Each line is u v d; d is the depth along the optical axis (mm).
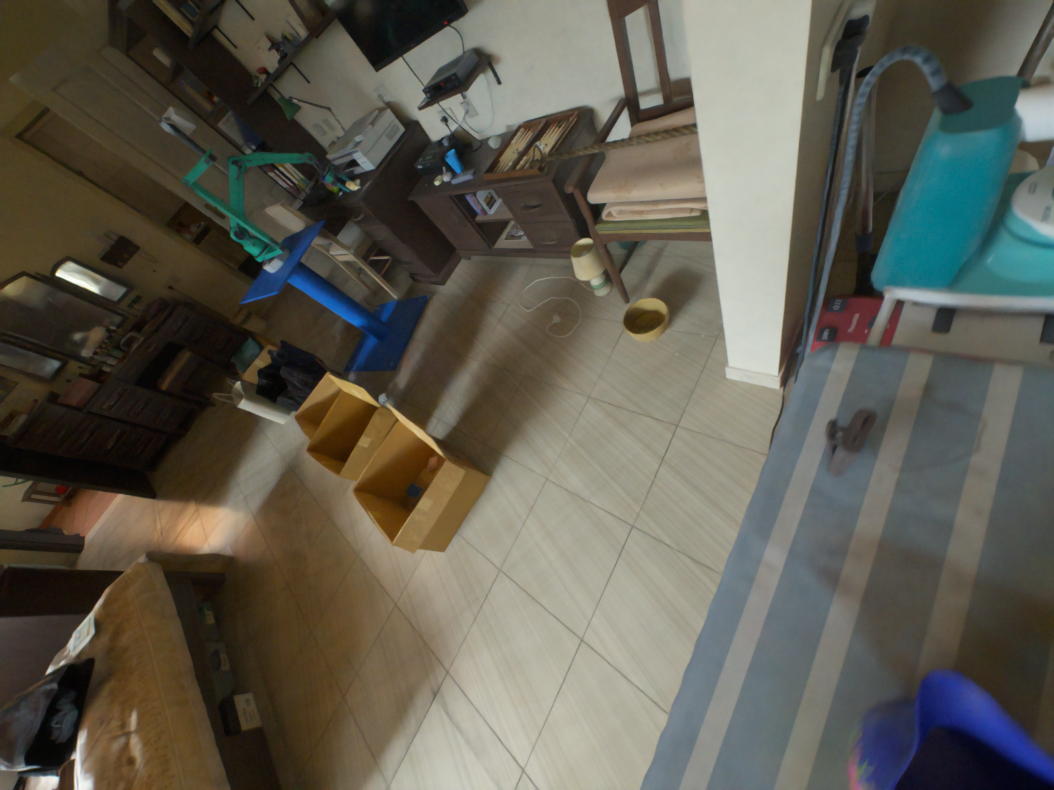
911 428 306
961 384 303
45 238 3179
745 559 321
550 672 1157
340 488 2133
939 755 226
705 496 1166
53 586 2212
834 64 533
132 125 2702
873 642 263
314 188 2617
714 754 277
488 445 1718
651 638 1067
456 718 1234
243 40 2309
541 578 1307
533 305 2019
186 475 3382
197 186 1615
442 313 2451
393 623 1530
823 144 701
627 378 1508
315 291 2226
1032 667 226
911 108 1103
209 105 2795
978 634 242
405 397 2226
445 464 1391
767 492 336
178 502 3194
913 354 329
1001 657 233
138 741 1285
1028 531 251
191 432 3851
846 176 342
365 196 2081
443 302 2510
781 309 883
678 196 1051
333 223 2857
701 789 272
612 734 1012
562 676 1135
